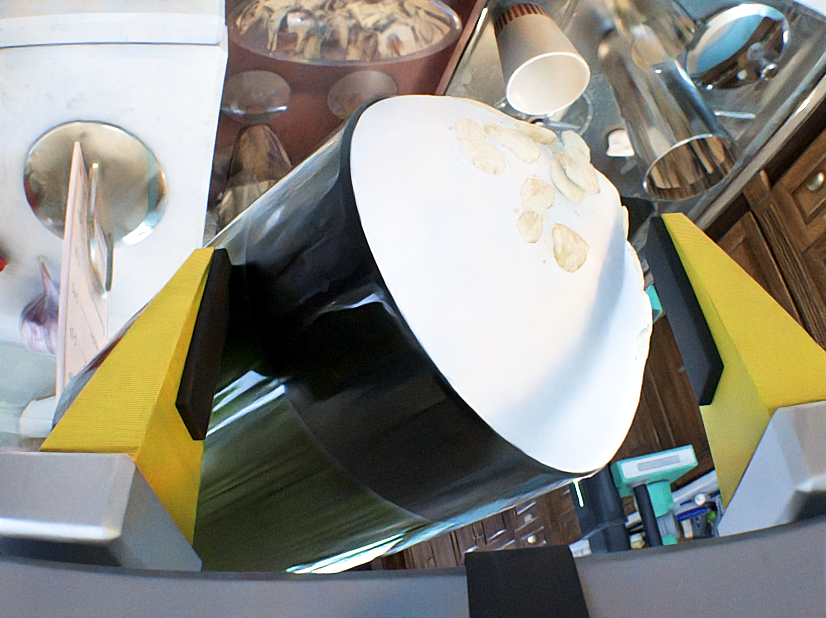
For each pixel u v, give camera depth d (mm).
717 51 738
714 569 53
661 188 694
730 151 652
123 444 79
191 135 357
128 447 79
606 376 106
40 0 277
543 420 99
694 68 764
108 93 318
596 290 106
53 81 302
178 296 104
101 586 57
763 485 73
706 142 688
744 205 2522
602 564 55
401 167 101
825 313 2120
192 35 304
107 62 302
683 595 52
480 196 101
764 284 2399
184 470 92
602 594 53
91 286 345
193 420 93
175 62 313
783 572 52
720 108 850
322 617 54
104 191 360
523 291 98
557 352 99
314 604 55
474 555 58
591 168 114
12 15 268
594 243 109
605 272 109
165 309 101
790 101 823
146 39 299
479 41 699
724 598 51
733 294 92
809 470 64
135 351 94
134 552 71
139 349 94
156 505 79
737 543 55
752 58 751
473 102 121
